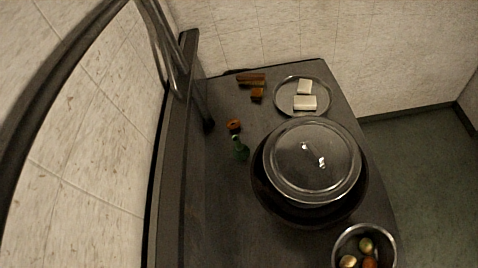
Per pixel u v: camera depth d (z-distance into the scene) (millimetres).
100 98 363
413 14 792
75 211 259
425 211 1102
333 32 937
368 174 612
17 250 147
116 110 410
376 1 770
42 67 228
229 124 894
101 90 367
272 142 654
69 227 239
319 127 646
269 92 988
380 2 771
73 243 237
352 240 564
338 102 872
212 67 1103
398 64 1091
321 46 1011
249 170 788
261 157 765
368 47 1002
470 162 1141
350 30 921
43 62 230
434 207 1091
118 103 420
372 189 637
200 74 1013
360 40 968
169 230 403
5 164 104
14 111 181
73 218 251
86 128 317
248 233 658
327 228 609
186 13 834
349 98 1358
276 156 624
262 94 980
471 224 906
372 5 791
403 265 470
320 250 576
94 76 349
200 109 837
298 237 616
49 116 240
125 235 359
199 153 799
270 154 633
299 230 628
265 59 1078
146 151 508
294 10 845
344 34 943
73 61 188
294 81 995
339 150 587
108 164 360
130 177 422
